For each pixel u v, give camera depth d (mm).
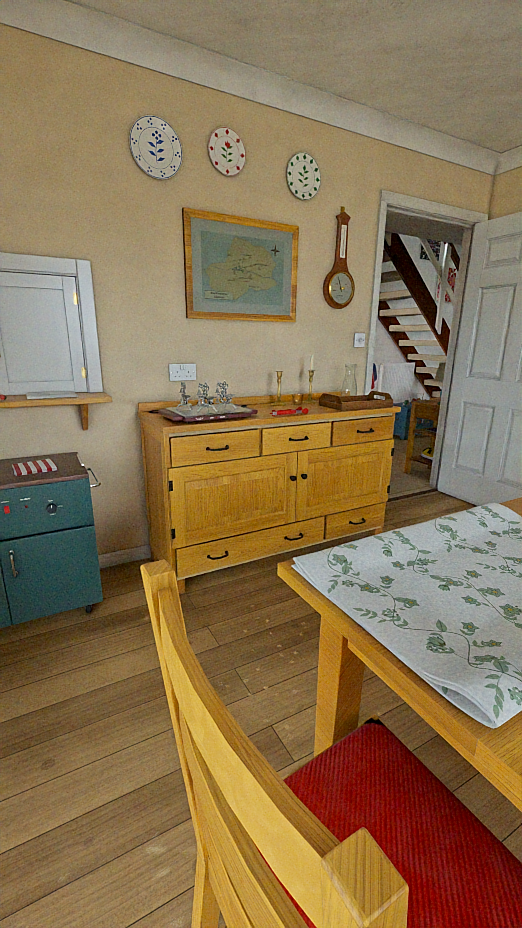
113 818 1094
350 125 2310
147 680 1538
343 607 723
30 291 1827
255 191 2166
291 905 327
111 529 2270
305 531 2322
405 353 6556
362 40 1756
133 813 1106
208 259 2131
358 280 2609
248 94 2022
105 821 1087
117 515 2266
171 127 1899
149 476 2167
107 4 1584
